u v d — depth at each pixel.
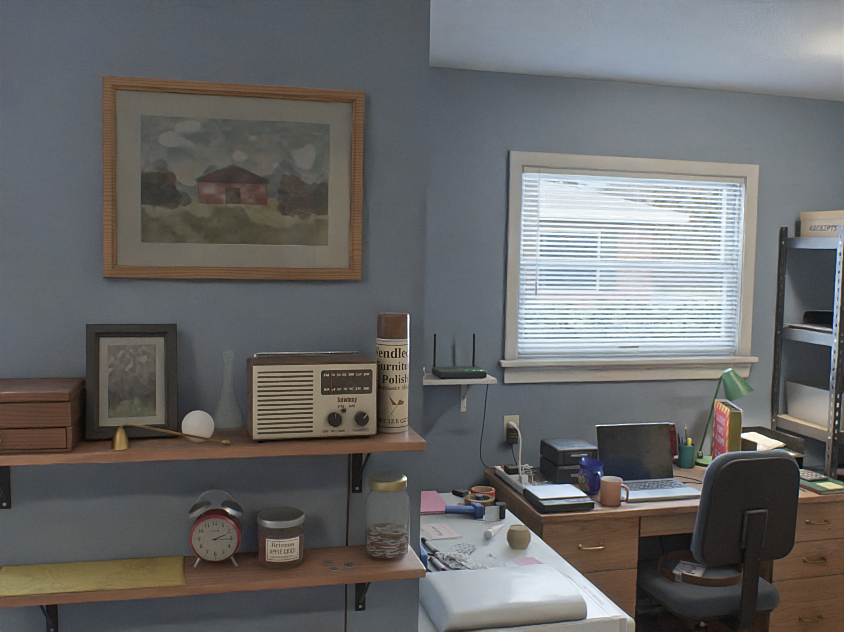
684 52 3.076
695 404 3.849
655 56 3.152
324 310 1.712
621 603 3.084
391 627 1.801
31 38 1.535
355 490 1.752
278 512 1.645
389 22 1.698
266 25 1.639
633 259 3.728
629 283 3.727
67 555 1.623
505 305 3.575
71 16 1.550
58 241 1.575
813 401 3.725
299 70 1.662
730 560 2.901
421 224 1.748
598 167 3.627
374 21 1.691
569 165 3.593
